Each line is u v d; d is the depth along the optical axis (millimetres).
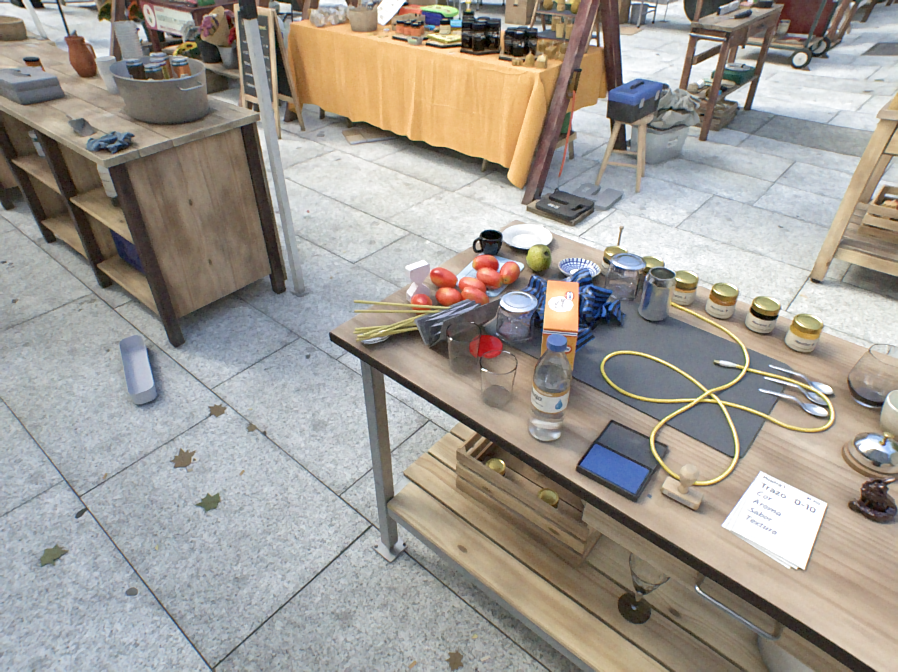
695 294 1409
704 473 1021
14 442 2216
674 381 1200
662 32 7827
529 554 1552
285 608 1706
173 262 2501
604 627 1398
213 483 2060
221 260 2675
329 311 2868
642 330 1334
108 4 6336
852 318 2785
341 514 1955
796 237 3407
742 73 4834
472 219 3622
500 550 1561
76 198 2744
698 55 4417
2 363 2580
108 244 2989
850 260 2878
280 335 2720
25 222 3647
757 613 922
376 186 4019
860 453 1011
